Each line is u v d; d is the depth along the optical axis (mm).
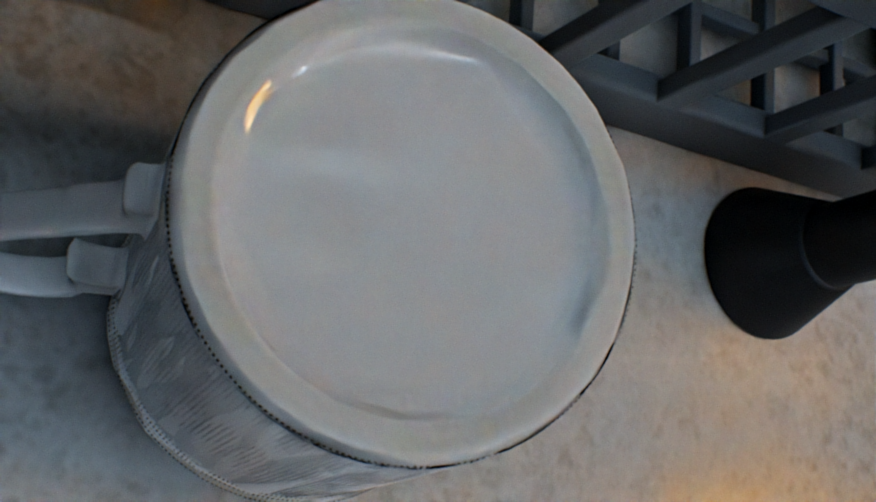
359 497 261
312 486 200
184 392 185
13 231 187
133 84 253
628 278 178
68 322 237
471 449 165
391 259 170
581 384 172
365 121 173
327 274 166
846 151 327
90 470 234
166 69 258
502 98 181
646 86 295
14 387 230
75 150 245
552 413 171
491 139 179
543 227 178
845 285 309
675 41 334
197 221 160
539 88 182
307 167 169
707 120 306
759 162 331
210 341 159
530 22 297
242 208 164
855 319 349
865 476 339
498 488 279
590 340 174
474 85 180
